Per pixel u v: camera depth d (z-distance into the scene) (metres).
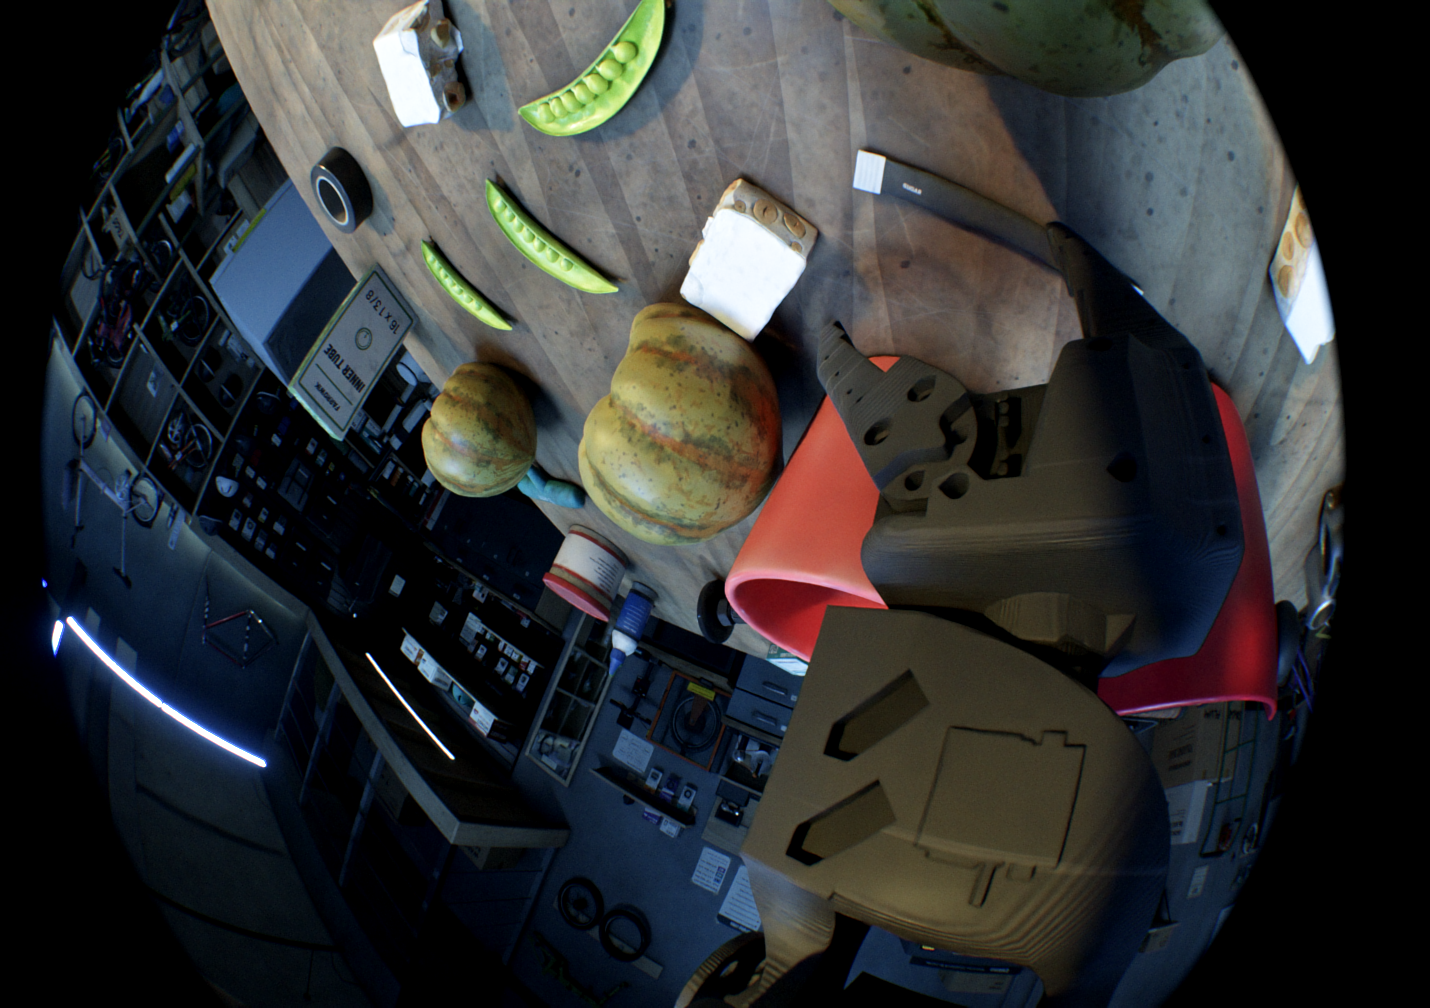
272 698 2.887
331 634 3.518
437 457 0.294
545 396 0.347
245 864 1.337
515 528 3.966
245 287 0.970
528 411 0.333
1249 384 0.065
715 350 0.166
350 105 0.164
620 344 0.256
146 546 1.589
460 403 0.292
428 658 3.763
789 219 0.144
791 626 0.210
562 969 2.235
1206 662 0.051
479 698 3.484
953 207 0.112
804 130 0.123
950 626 0.053
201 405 2.145
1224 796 0.885
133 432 1.400
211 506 2.296
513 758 3.321
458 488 0.312
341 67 0.140
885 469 0.066
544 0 0.108
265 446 2.821
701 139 0.140
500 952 2.421
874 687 0.057
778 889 0.051
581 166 0.168
